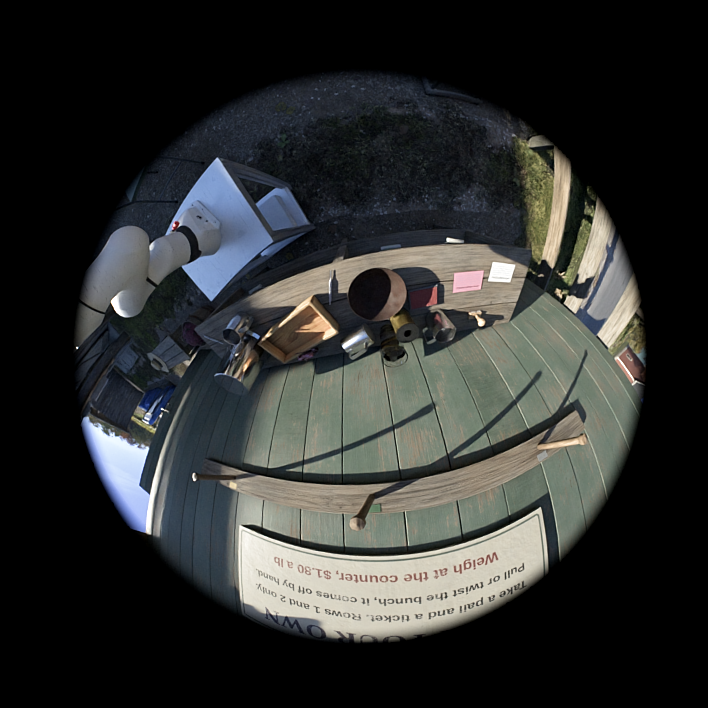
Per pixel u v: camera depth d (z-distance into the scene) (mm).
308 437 467
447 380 491
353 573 167
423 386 500
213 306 1271
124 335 1071
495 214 737
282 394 613
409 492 291
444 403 443
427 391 485
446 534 204
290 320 535
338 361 665
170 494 292
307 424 506
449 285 464
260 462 425
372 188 728
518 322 563
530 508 155
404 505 272
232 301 727
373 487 318
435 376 513
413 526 242
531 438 260
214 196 231
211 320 499
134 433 29785
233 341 481
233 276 461
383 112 281
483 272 413
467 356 530
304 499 317
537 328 505
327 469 388
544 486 170
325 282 454
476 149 372
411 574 145
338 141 453
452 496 254
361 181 688
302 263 754
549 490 154
